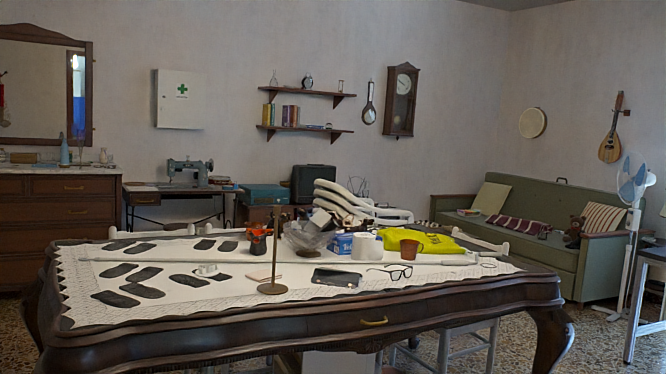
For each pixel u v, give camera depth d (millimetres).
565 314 2348
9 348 2956
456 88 5756
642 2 4635
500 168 6100
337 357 2021
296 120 4751
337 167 5207
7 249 3522
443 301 2026
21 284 3595
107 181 3749
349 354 2038
